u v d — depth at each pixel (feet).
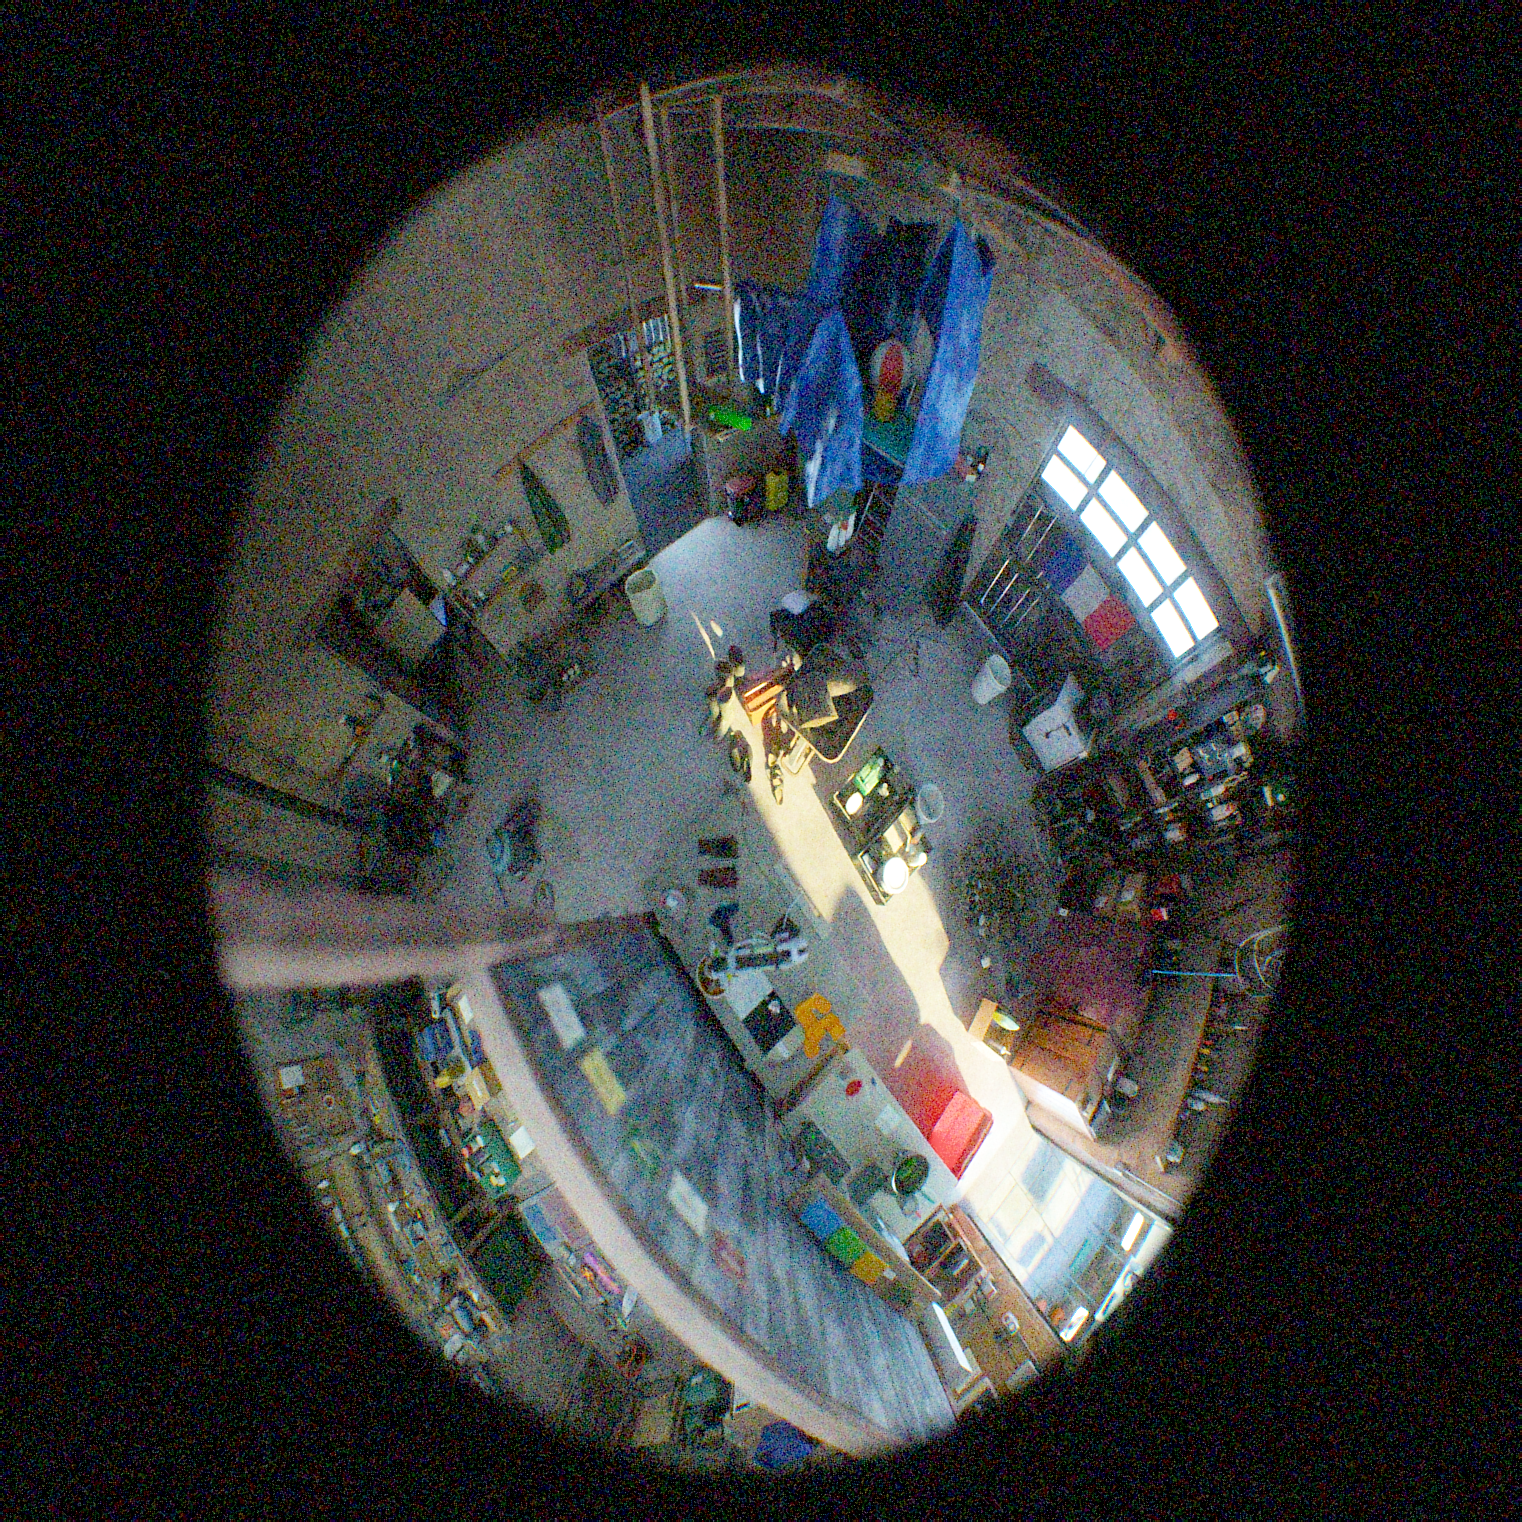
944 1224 4.907
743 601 10.685
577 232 2.848
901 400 4.489
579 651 10.448
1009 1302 2.202
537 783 9.227
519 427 5.171
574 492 7.455
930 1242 4.647
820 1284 1.994
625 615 10.749
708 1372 3.482
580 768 9.307
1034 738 8.725
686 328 3.533
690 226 3.853
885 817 8.667
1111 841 6.686
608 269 3.820
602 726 9.642
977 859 8.208
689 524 11.894
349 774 5.767
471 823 8.928
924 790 8.414
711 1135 2.940
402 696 6.615
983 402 5.367
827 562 7.517
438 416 3.602
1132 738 5.684
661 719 9.625
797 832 8.652
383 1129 3.623
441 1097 5.617
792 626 8.255
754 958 4.159
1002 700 9.526
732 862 5.747
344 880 6.644
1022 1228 4.611
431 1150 4.978
